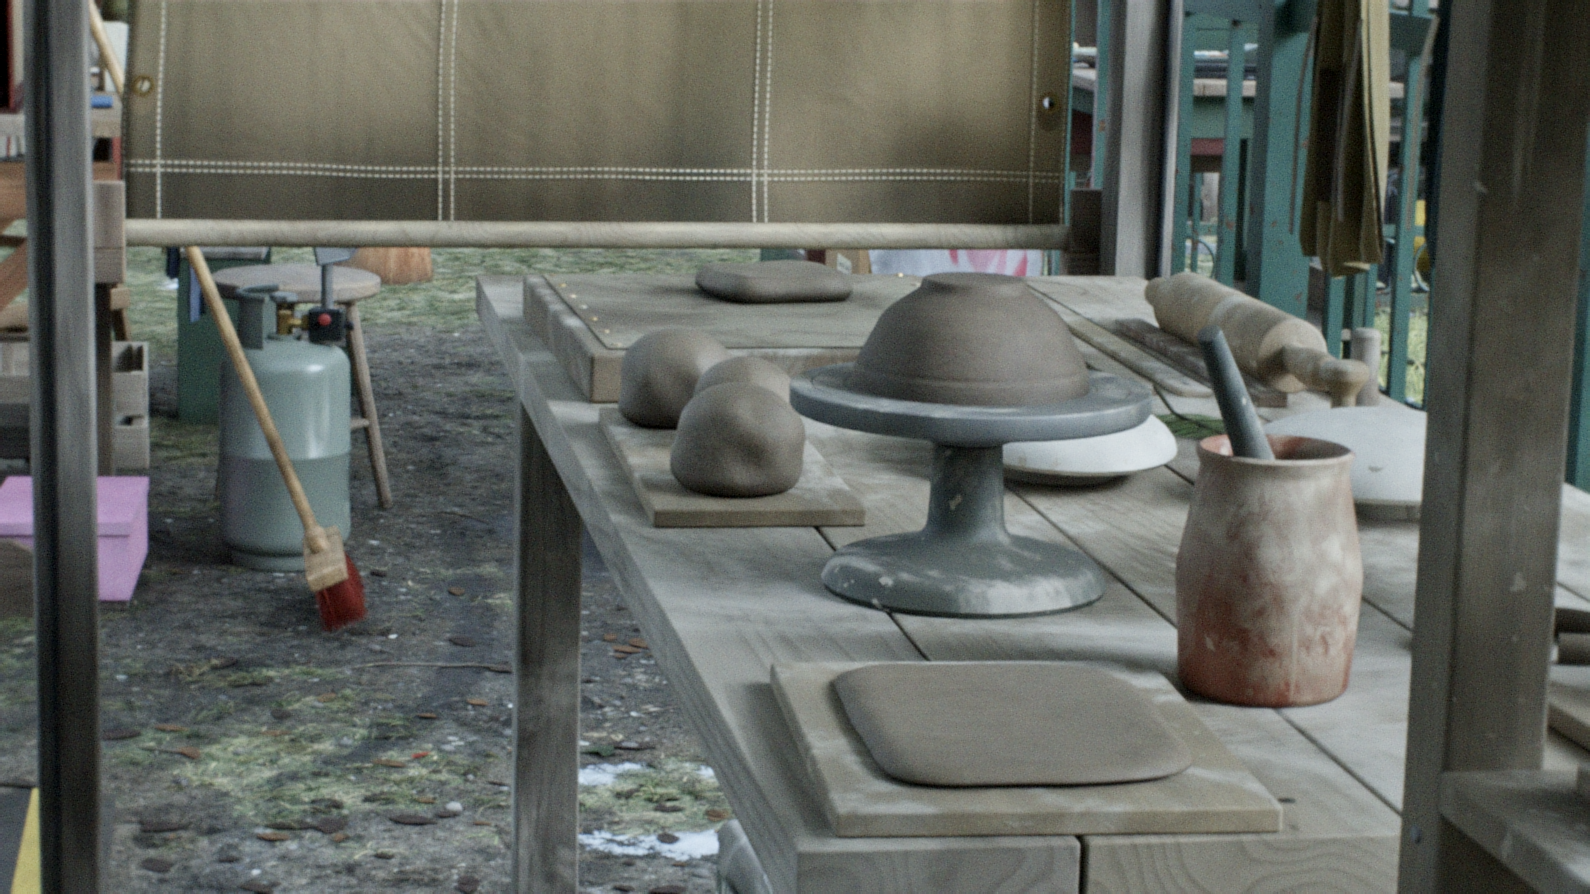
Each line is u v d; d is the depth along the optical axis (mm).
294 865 4036
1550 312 1143
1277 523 1542
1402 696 1589
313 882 3972
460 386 7628
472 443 6907
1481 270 1136
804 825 1354
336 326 5632
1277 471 1539
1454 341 1154
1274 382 2485
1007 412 1699
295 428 5585
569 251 10222
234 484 5626
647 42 11107
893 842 1334
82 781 3178
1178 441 2273
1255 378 2496
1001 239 3309
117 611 5333
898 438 2257
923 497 2052
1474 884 1180
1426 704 1184
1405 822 1206
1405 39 2893
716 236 3258
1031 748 1406
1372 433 2010
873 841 1334
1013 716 1458
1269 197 3240
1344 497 1558
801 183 8537
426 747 4577
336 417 5634
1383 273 9558
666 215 11249
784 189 8418
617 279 2746
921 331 1733
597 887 3980
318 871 4015
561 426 2271
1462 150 1145
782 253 8454
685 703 1645
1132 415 1731
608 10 11058
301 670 4984
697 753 4582
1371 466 1979
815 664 1574
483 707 4797
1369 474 1975
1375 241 2403
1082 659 1647
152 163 5137
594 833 4198
